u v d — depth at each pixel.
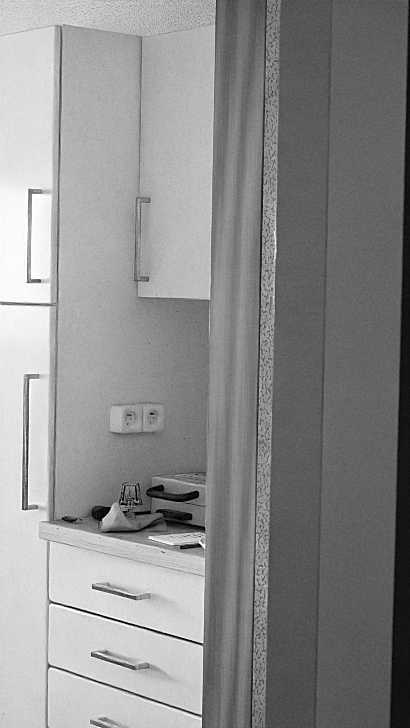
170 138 3.638
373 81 0.585
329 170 0.604
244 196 2.246
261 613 2.268
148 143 3.699
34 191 3.585
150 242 3.701
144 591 3.347
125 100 3.695
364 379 0.592
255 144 2.227
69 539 3.498
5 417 3.734
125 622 3.721
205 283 3.555
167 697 3.296
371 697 0.592
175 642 3.272
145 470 3.796
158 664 3.316
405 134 0.564
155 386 3.803
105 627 3.454
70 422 3.637
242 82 2.244
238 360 2.263
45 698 3.636
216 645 2.312
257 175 2.225
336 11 0.599
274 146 2.237
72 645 3.549
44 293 3.603
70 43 3.580
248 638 2.259
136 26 4.250
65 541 3.510
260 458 2.250
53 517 3.630
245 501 2.258
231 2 2.259
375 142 0.585
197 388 3.894
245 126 2.242
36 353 3.632
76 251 3.623
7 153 3.706
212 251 2.301
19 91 3.663
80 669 3.527
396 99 0.577
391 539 0.583
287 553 0.625
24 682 3.697
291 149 0.619
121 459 3.744
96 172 3.650
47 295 3.594
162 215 3.665
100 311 3.679
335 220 0.602
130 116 3.708
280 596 0.629
